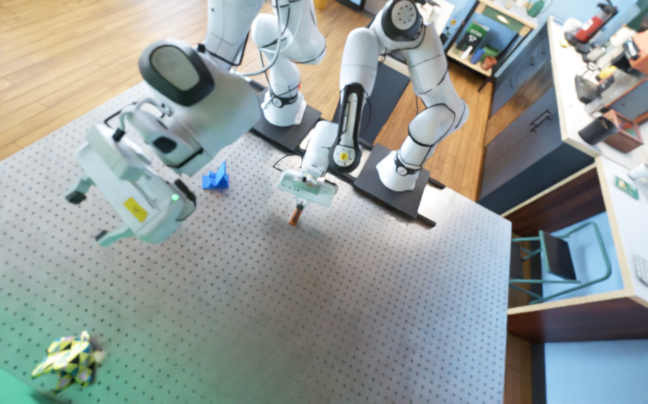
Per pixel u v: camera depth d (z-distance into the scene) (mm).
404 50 804
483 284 1021
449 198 1210
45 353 623
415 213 1082
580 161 1783
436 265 1012
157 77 372
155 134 336
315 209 1004
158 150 355
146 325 698
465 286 997
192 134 389
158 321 708
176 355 682
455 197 1223
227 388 673
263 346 739
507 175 2170
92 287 710
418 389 781
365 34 742
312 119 1211
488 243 1132
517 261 1960
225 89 409
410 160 979
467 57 3499
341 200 1055
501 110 2974
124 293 721
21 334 634
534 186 2061
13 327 632
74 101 1978
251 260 850
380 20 727
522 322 1738
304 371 733
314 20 870
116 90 2123
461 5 3337
